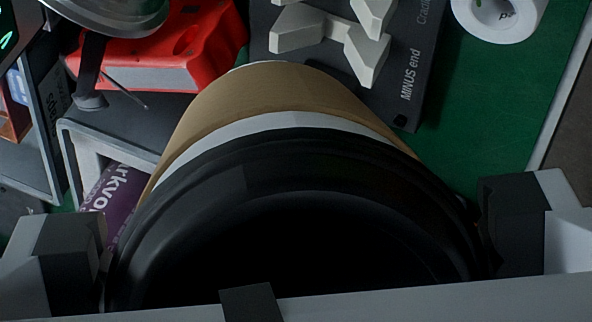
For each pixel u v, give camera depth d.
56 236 0.176
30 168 0.924
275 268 0.163
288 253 0.162
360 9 0.595
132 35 0.552
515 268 0.174
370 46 0.623
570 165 1.897
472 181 0.724
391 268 0.165
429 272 0.165
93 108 0.643
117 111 0.769
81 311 0.176
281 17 0.633
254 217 0.158
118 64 0.686
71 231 0.177
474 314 0.129
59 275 0.172
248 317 0.129
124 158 0.765
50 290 0.173
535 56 0.610
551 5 0.576
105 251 0.189
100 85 0.715
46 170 0.866
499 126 0.669
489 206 0.175
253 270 0.163
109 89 0.715
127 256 0.167
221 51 0.673
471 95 0.658
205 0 0.692
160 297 0.161
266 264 0.163
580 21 0.576
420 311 0.131
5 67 0.649
